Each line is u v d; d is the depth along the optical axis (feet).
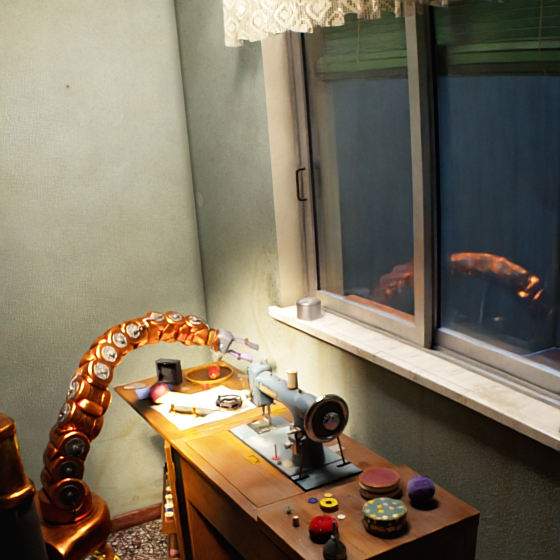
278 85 7.381
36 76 8.288
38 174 8.730
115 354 7.371
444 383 5.989
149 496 10.981
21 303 9.209
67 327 9.577
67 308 9.488
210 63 8.233
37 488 10.178
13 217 8.790
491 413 5.514
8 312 9.178
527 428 5.193
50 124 8.570
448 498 6.017
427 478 5.921
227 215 8.934
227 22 7.176
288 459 7.010
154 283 9.871
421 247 6.367
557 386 5.507
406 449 6.848
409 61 5.763
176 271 9.942
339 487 6.362
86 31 8.325
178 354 10.385
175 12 8.658
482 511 6.047
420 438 6.604
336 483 6.561
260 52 7.205
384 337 7.135
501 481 5.740
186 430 7.857
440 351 6.680
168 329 8.005
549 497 5.279
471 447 5.983
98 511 7.380
